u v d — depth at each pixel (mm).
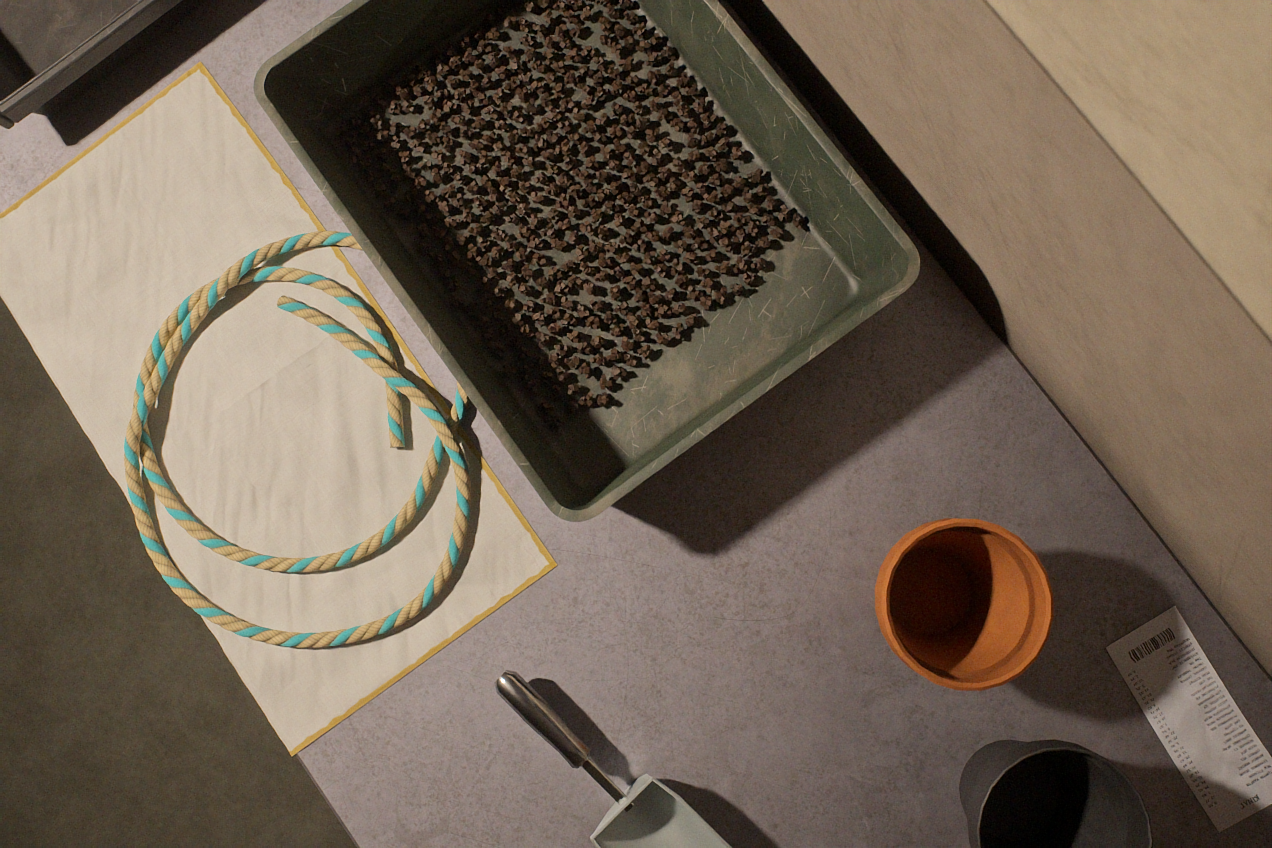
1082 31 436
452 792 695
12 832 1521
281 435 732
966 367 720
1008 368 719
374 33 709
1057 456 709
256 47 774
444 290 738
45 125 773
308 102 725
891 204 739
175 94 771
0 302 1635
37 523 1583
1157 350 549
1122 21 410
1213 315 481
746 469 716
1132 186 474
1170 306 510
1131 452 659
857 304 691
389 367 715
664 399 721
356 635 700
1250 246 429
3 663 1555
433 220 738
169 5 731
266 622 714
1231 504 583
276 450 731
